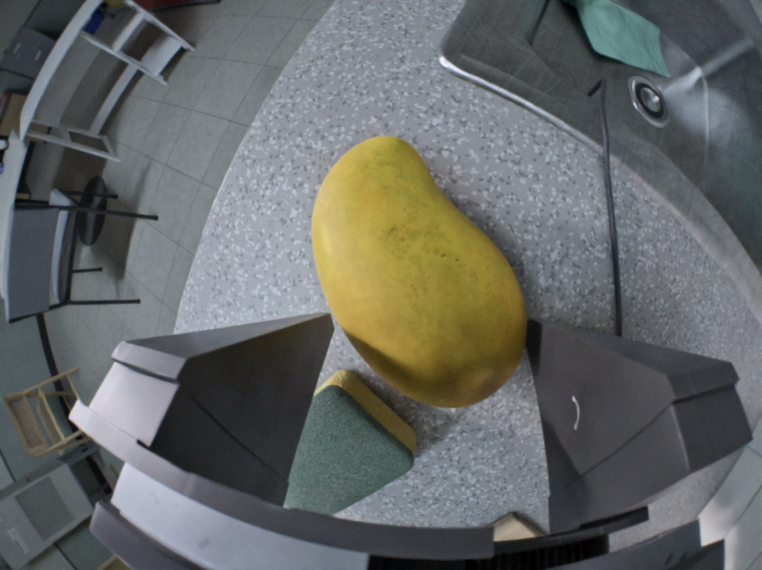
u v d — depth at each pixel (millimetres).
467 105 155
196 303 186
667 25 216
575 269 155
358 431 144
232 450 61
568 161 150
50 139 697
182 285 1202
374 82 160
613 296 153
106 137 1223
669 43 244
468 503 174
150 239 1214
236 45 1086
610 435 51
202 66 1116
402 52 156
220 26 1088
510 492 170
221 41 1094
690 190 135
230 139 1121
